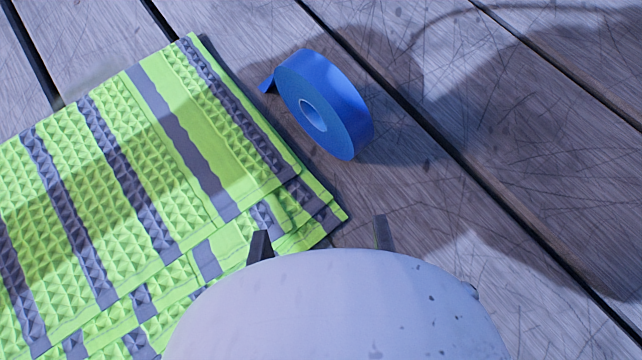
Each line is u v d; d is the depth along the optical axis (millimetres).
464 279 204
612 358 184
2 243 227
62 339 203
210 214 222
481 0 280
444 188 225
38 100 280
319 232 218
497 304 198
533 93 243
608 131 229
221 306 72
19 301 213
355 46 274
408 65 261
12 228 230
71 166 244
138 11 306
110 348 203
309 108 224
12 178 244
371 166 235
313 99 194
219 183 229
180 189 230
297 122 252
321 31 280
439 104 247
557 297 197
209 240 218
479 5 283
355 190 230
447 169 229
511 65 253
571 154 225
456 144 236
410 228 218
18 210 235
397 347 58
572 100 239
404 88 254
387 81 262
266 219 220
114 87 262
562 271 201
